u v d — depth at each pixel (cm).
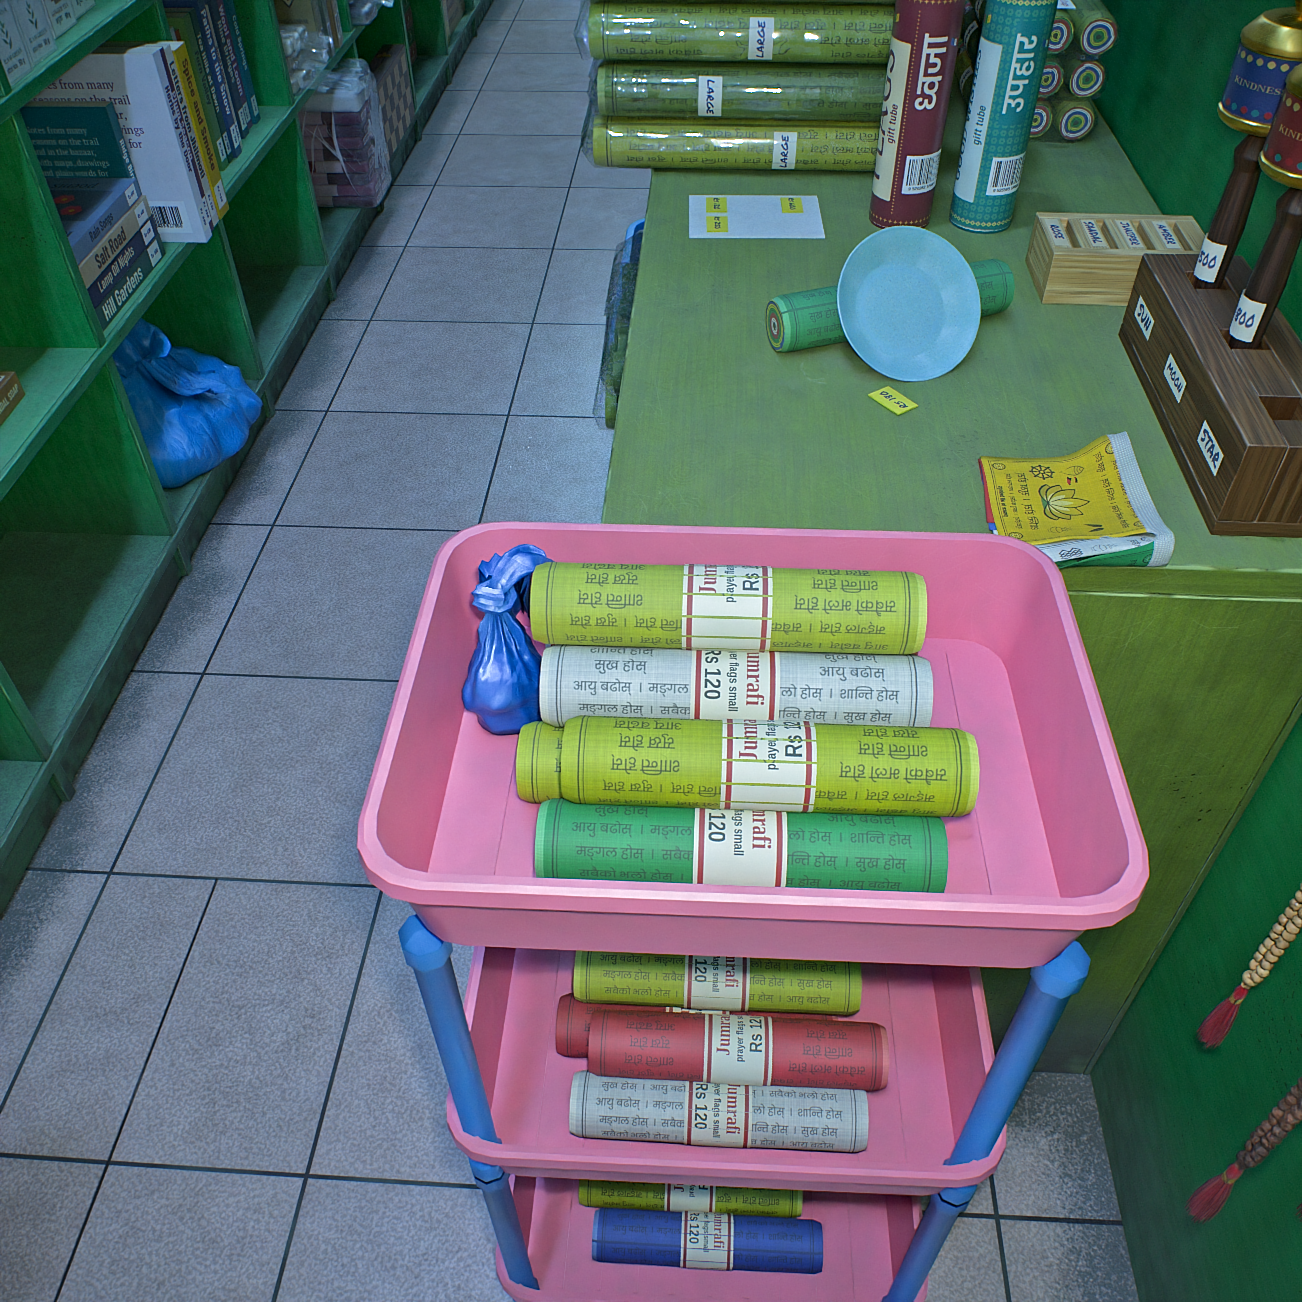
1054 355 88.7
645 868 55.2
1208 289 81.7
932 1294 104.5
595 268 250.5
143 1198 111.2
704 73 107.3
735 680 57.7
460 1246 107.9
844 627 57.1
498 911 52.6
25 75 132.4
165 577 172.6
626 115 111.2
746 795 54.6
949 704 66.9
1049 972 58.1
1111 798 53.4
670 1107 75.9
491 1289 105.2
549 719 59.0
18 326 148.3
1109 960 103.2
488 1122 71.7
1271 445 67.9
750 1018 77.2
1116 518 72.2
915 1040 83.6
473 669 62.9
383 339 229.5
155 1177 112.6
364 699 158.8
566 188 281.3
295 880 137.6
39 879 138.0
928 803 54.4
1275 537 72.6
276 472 197.4
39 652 154.7
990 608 68.9
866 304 87.0
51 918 134.0
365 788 147.6
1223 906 90.4
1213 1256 89.5
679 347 90.1
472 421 208.0
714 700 57.7
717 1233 98.0
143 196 162.1
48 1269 106.6
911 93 95.9
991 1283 105.1
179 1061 121.3
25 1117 117.0
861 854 54.6
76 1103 118.1
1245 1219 84.6
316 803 145.9
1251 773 84.0
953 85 132.1
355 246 257.0
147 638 167.7
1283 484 69.7
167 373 177.0
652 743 54.8
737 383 86.2
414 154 298.0
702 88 107.3
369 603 173.0
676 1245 97.7
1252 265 89.1
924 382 86.1
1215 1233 89.3
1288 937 63.6
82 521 171.4
